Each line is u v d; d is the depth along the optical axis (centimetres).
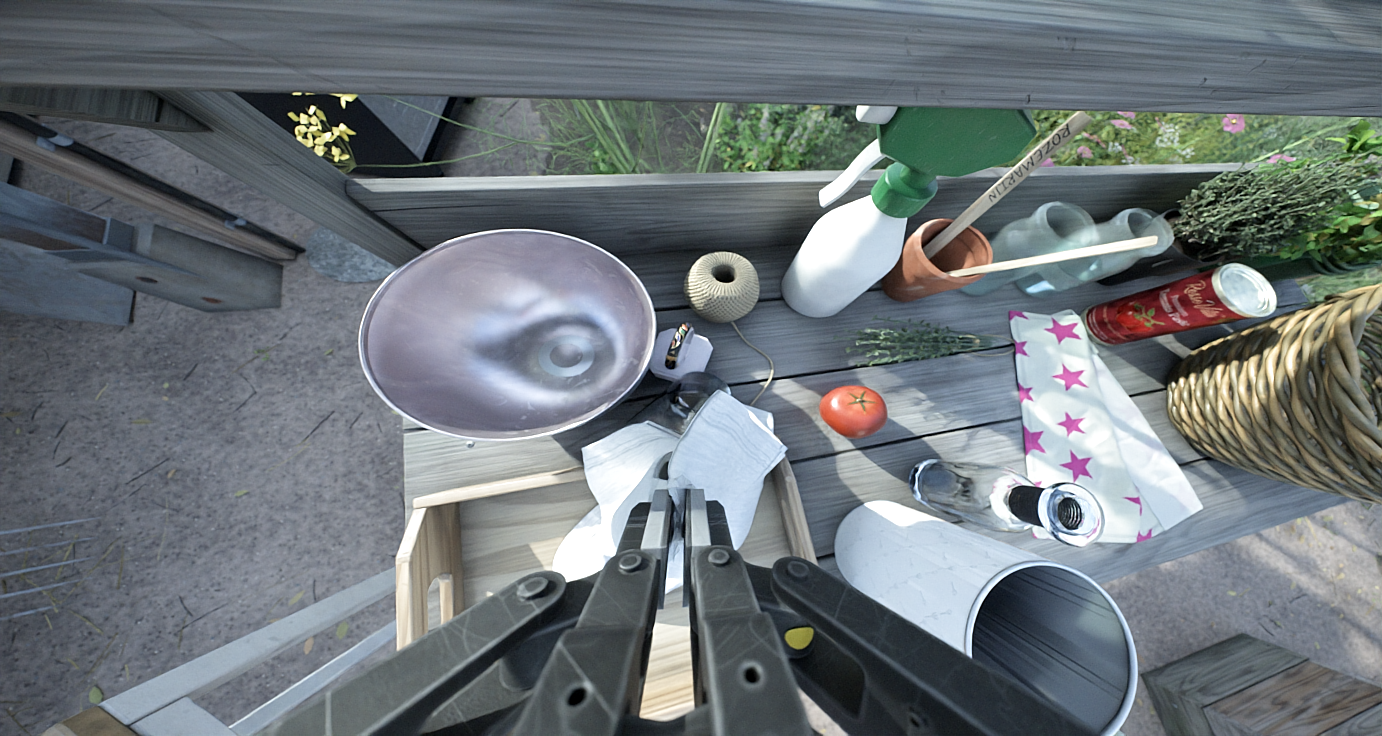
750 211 30.3
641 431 18.7
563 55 6.1
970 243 32.5
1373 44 9.2
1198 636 117.8
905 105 8.3
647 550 7.8
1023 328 39.6
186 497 85.0
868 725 5.4
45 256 84.6
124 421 86.8
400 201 22.9
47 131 61.7
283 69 5.6
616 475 23.4
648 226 30.0
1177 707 103.3
